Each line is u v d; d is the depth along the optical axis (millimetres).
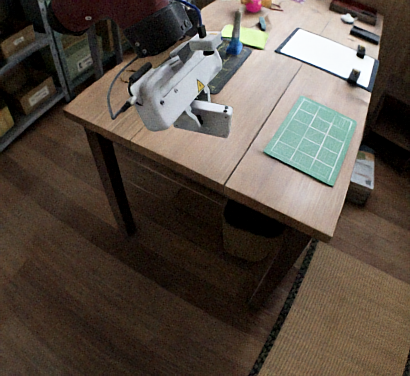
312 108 824
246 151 731
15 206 1459
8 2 1510
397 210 1487
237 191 659
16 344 1060
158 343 1114
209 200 1510
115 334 1126
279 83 892
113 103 821
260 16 1190
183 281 1271
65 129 1789
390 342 1080
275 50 1008
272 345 1107
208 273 1294
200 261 1326
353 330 1127
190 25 462
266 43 1041
